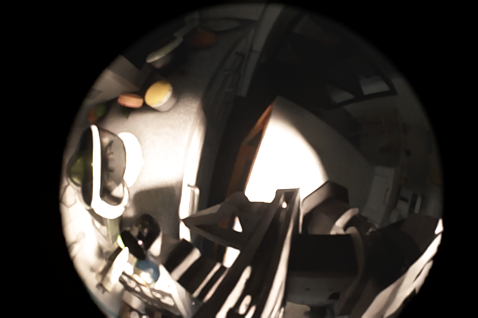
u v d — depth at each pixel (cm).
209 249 133.5
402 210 44.4
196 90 18.8
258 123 34.7
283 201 10.5
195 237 64.7
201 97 19.8
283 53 79.4
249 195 23.9
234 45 15.8
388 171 55.9
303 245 5.4
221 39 13.1
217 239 10.6
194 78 17.5
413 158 38.9
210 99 31.0
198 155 39.7
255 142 110.7
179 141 21.6
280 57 81.9
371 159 111.9
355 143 131.4
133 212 22.9
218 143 81.8
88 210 8.4
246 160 97.5
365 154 122.7
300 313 6.2
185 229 42.0
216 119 48.8
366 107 80.2
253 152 98.5
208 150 56.3
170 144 21.3
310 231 26.5
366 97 45.5
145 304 32.8
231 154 110.0
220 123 62.8
